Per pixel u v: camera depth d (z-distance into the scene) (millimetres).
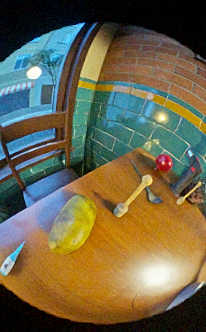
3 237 52
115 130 528
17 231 79
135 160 335
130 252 110
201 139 208
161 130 344
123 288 52
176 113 249
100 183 213
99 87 427
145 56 126
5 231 63
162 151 388
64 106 456
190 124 223
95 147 723
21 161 317
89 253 101
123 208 146
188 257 78
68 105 433
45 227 110
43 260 67
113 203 181
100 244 116
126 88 336
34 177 566
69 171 596
